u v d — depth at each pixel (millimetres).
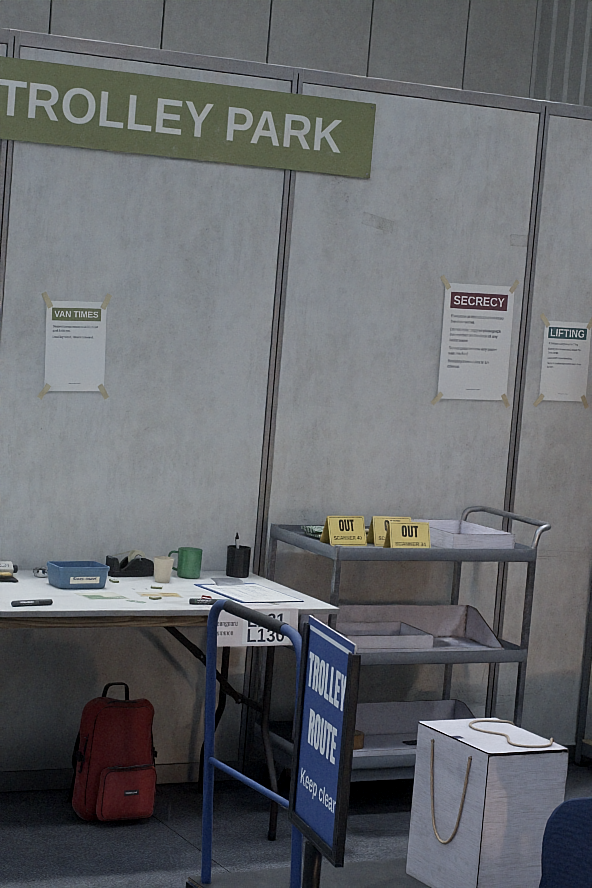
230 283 6717
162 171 6558
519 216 7210
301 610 6133
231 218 6691
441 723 5321
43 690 6579
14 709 6540
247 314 6759
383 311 6999
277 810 6242
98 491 6586
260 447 6840
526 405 7319
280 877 5225
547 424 7371
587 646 7525
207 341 6703
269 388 6825
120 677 6700
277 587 6502
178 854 6021
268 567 6820
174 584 6394
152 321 6603
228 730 6911
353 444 7006
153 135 6519
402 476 7112
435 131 7010
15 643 6515
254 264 6749
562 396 7381
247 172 6698
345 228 6892
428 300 7077
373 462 7051
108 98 6434
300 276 6834
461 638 6989
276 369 6829
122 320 6554
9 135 6297
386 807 6747
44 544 6521
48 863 5830
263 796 6760
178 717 6817
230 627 6021
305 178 6800
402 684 7214
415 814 5321
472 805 5084
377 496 7075
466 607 7010
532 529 7395
